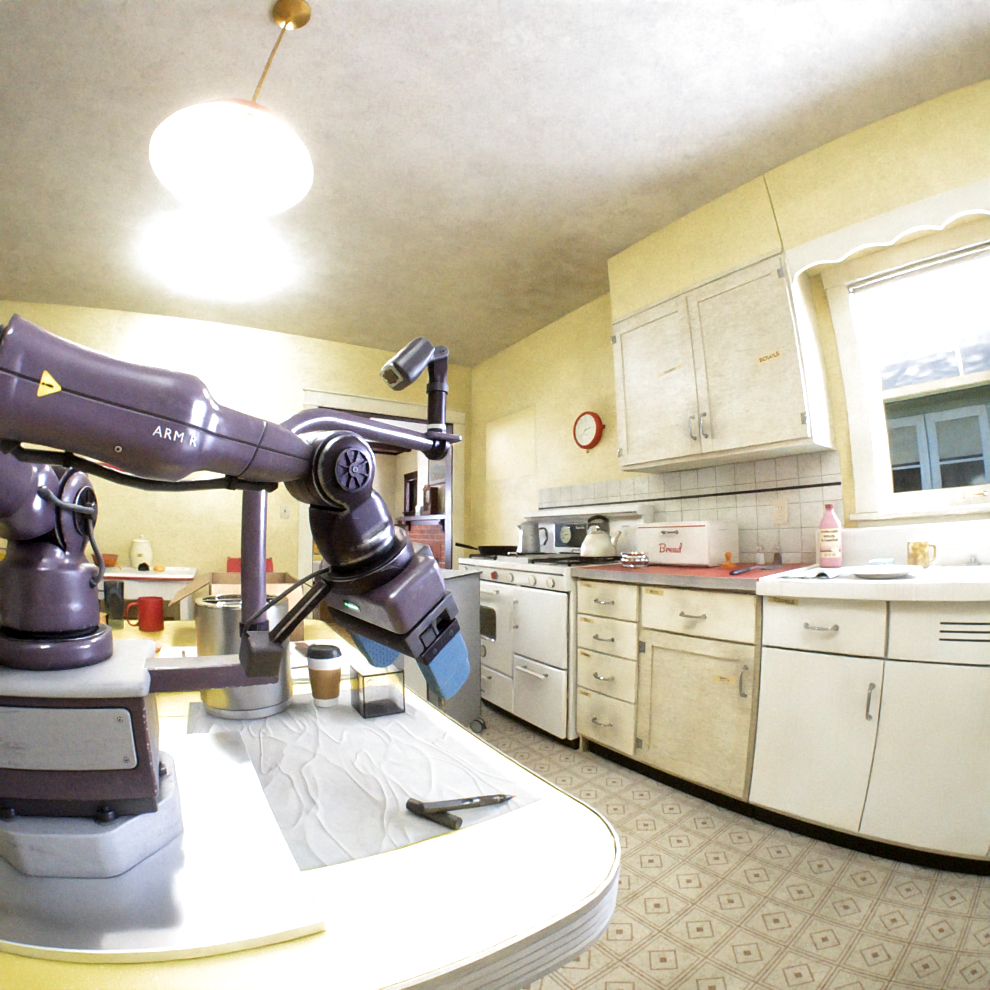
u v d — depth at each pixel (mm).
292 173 997
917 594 941
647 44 1125
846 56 972
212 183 975
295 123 1429
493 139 1610
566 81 1314
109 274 2196
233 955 205
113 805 265
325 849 363
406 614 297
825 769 1091
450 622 335
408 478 8248
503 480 3779
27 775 220
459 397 4231
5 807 198
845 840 1029
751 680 1357
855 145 1303
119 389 174
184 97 1172
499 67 1258
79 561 335
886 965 505
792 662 1249
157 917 205
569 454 3134
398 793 485
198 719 625
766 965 662
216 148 915
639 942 838
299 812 423
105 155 1315
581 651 2040
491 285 2817
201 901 240
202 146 883
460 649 344
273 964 207
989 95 781
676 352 2073
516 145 1644
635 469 2329
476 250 2424
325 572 305
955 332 1274
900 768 904
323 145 1570
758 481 1999
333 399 3545
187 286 2513
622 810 1505
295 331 3362
